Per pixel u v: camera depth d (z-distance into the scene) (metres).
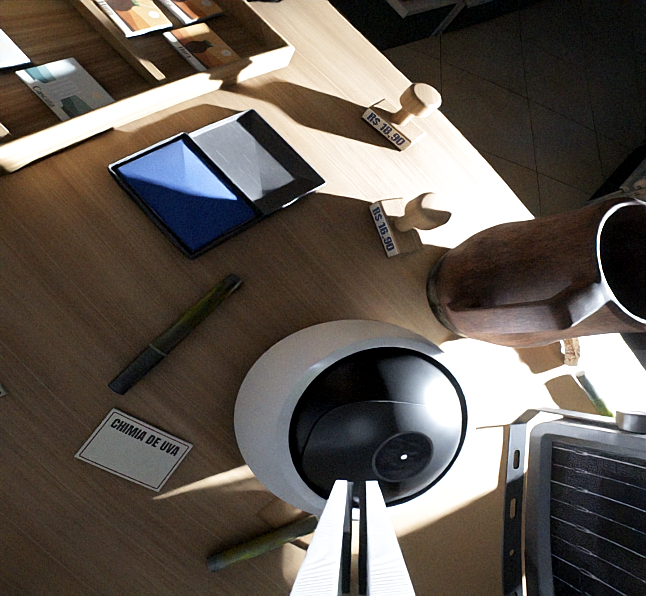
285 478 0.175
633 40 2.576
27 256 0.248
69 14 0.282
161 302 0.276
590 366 0.425
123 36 0.274
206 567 0.248
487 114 1.758
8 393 0.228
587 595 0.249
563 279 0.216
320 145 0.349
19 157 0.243
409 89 0.310
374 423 0.175
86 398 0.245
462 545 0.321
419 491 0.207
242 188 0.312
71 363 0.246
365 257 0.342
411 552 0.302
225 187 0.295
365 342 0.203
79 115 0.250
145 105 0.281
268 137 0.329
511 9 1.941
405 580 0.063
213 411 0.273
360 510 0.093
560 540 0.268
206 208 0.287
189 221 0.281
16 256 0.245
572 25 2.301
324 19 0.387
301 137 0.344
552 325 0.191
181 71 0.307
